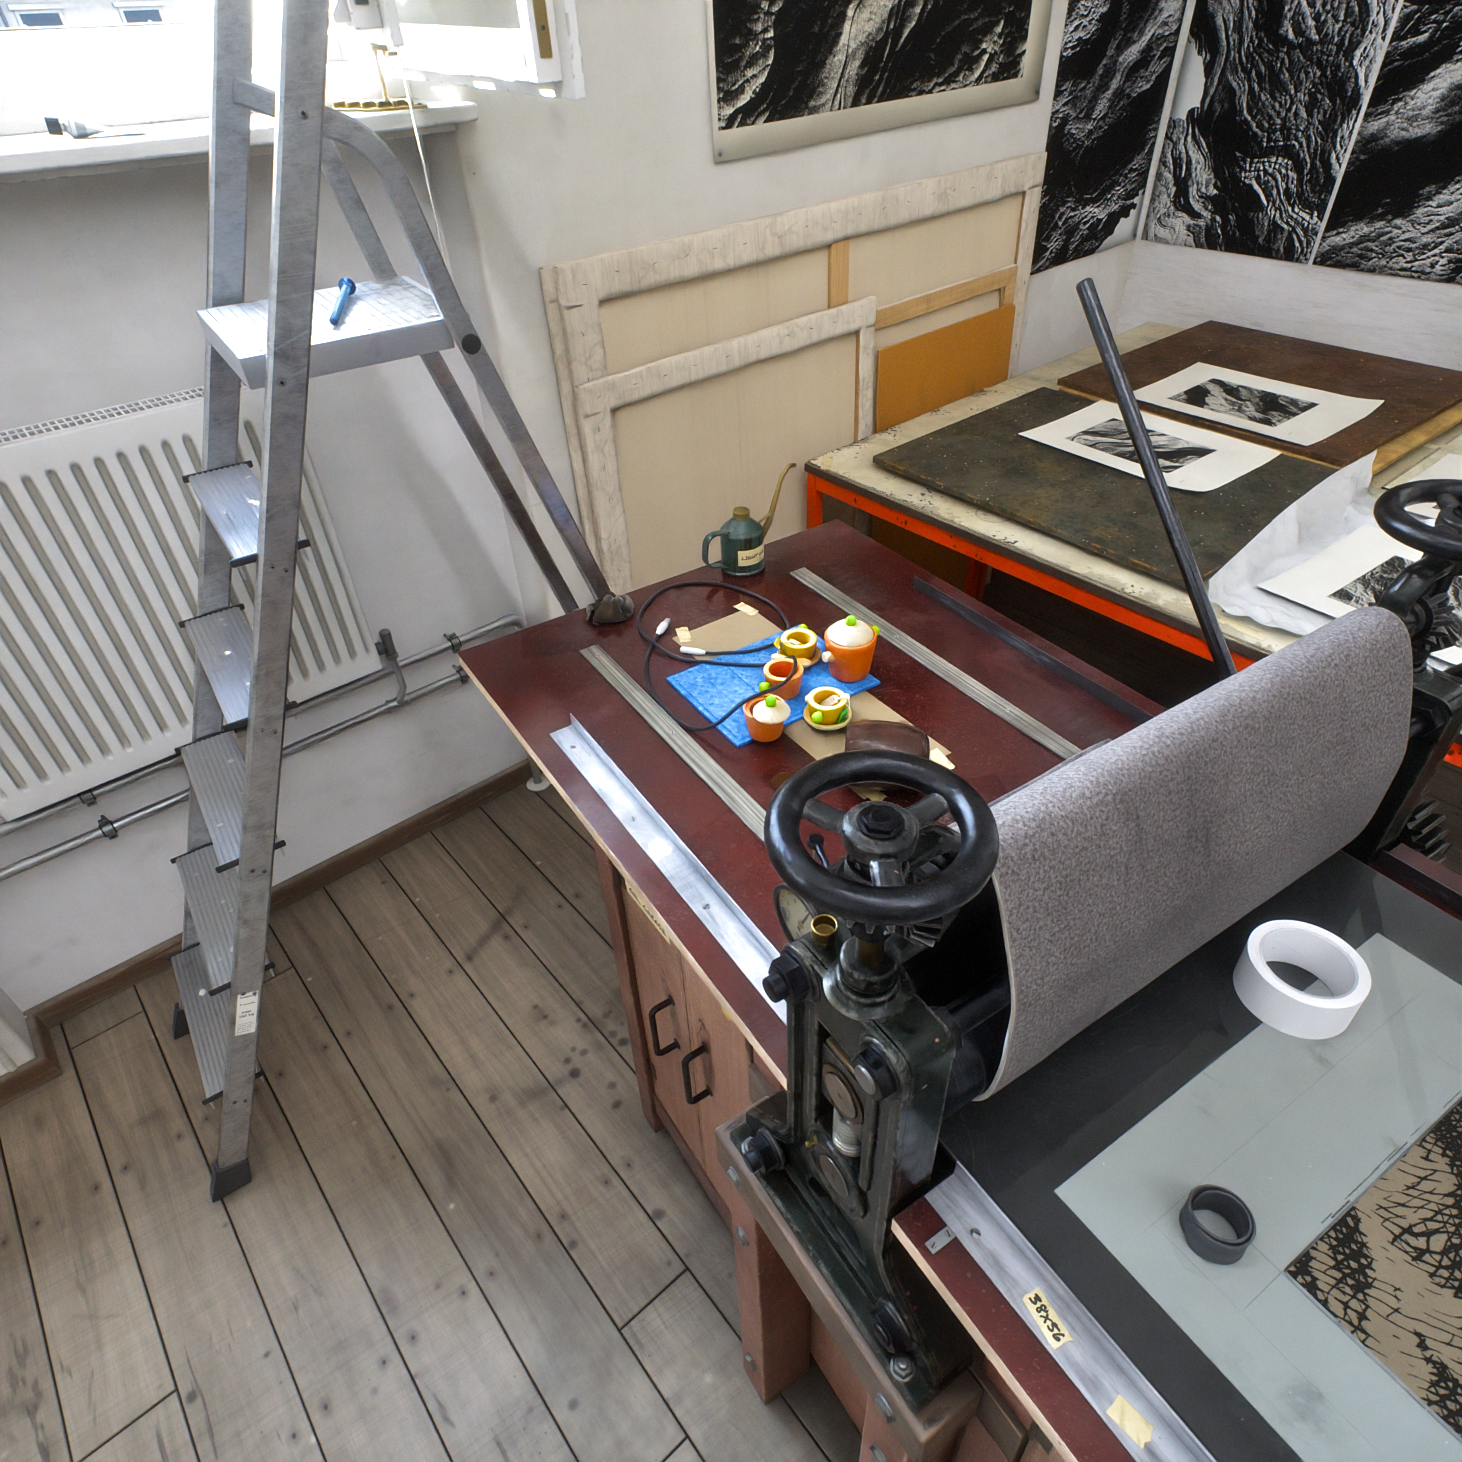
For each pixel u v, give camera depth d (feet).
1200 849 2.589
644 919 4.356
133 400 5.347
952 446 7.584
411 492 6.626
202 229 5.192
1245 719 2.596
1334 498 6.494
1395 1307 2.348
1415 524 2.849
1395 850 3.545
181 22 5.329
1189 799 2.514
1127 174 9.407
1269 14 8.421
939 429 7.864
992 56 7.564
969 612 4.832
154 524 5.408
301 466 3.971
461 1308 5.209
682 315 6.742
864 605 5.022
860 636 4.307
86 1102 6.286
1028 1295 2.422
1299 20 8.283
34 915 6.341
